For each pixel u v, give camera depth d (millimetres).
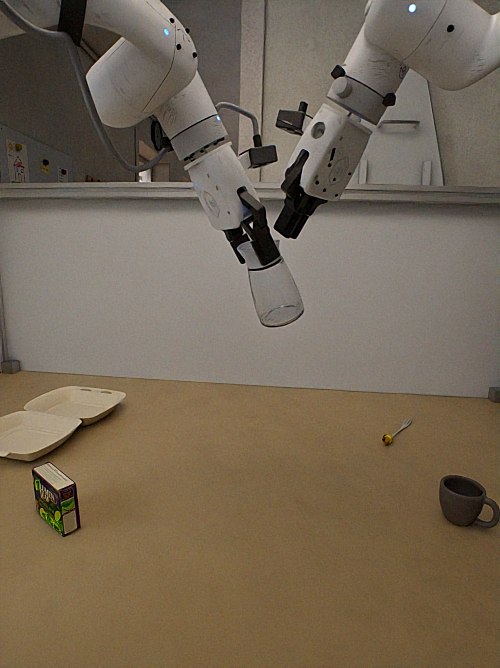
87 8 320
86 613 408
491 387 1091
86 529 538
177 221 1102
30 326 1213
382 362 1119
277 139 1181
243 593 442
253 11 1106
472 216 1019
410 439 841
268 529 551
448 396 1115
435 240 1040
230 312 1137
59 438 798
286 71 1141
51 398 957
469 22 355
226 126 3803
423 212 1030
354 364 1129
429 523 569
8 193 1097
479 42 362
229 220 534
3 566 465
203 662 361
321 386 1151
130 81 402
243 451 773
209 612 416
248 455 758
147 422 893
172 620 405
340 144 481
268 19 1117
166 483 656
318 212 1058
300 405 1022
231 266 1111
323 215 1058
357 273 1078
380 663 363
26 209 1141
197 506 598
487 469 721
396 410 1003
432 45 368
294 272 1096
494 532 549
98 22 328
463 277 1051
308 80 1141
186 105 477
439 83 405
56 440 725
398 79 452
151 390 1103
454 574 473
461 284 1055
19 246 1166
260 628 399
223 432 854
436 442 829
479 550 514
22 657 357
